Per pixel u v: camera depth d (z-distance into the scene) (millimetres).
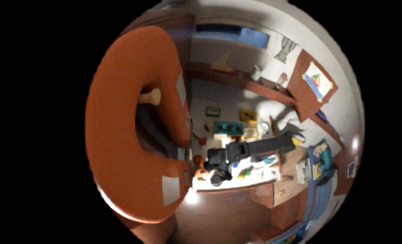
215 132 681
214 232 865
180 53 350
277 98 583
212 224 950
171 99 171
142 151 75
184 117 276
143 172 64
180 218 904
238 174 694
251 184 670
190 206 1051
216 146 759
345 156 628
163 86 133
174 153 342
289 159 995
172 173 150
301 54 386
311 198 676
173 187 133
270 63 552
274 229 725
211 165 428
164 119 210
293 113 840
